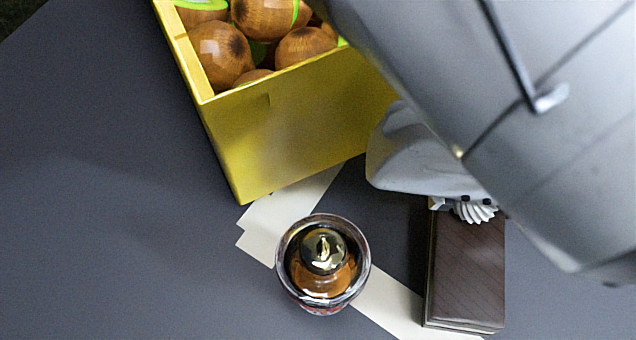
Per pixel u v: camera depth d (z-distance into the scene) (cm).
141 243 44.7
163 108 50.3
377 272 43.2
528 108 12.6
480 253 39.5
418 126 29.6
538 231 15.1
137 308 42.5
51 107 50.6
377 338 41.1
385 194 46.1
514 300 42.1
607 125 12.2
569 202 13.4
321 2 17.3
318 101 34.9
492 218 40.7
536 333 41.0
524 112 13.3
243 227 45.1
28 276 43.8
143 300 42.7
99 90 51.3
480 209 39.2
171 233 45.1
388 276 43.1
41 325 42.1
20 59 53.1
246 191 41.7
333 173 47.0
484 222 40.5
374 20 15.6
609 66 12.0
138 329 41.8
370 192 46.2
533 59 12.8
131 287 43.2
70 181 47.3
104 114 50.2
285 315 42.0
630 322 41.2
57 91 51.4
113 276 43.6
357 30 16.7
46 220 45.8
